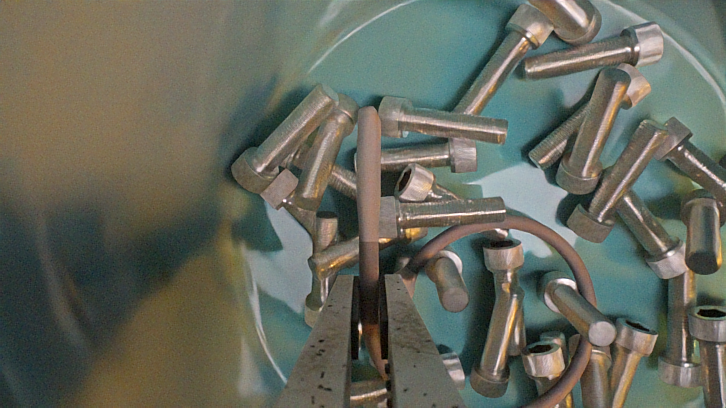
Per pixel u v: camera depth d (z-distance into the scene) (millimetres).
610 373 235
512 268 223
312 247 225
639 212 221
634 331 225
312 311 229
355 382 233
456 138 219
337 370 109
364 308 162
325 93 193
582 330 190
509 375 233
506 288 219
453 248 239
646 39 205
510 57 213
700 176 210
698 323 215
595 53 211
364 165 159
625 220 226
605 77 185
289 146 205
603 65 214
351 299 149
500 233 227
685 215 222
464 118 210
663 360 232
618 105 190
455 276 197
